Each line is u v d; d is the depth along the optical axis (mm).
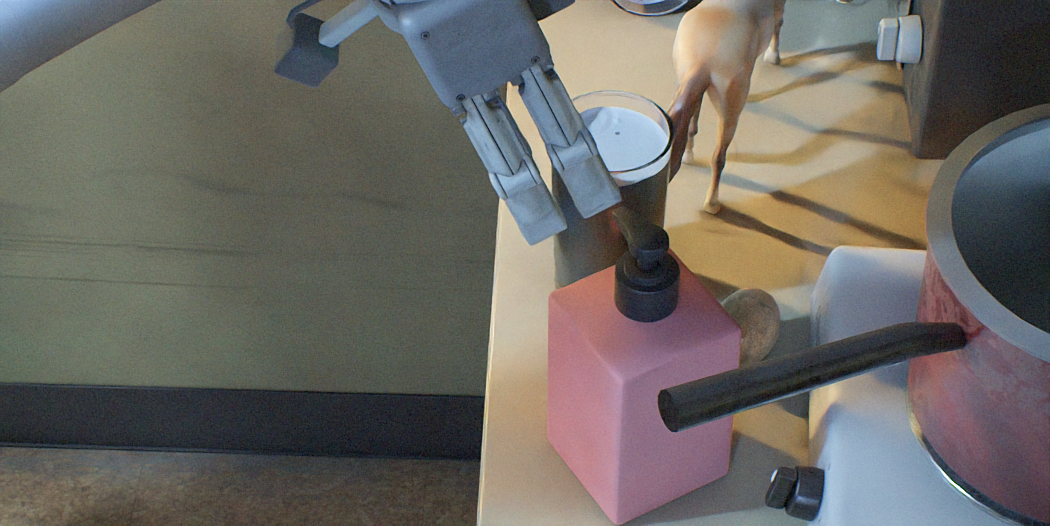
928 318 1207
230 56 2098
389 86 2115
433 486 2470
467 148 2167
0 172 2221
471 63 1048
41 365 2425
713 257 1448
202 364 2411
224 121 2157
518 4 1035
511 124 1165
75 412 2473
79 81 2130
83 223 2266
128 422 2481
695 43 1407
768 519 1305
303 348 2385
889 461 1254
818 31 1597
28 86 2138
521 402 1367
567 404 1292
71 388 2444
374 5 1054
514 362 1389
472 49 1043
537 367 1386
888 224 1466
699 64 1400
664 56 1581
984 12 1374
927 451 1254
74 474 2487
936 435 1233
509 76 1060
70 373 2432
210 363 2410
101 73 2121
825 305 1351
